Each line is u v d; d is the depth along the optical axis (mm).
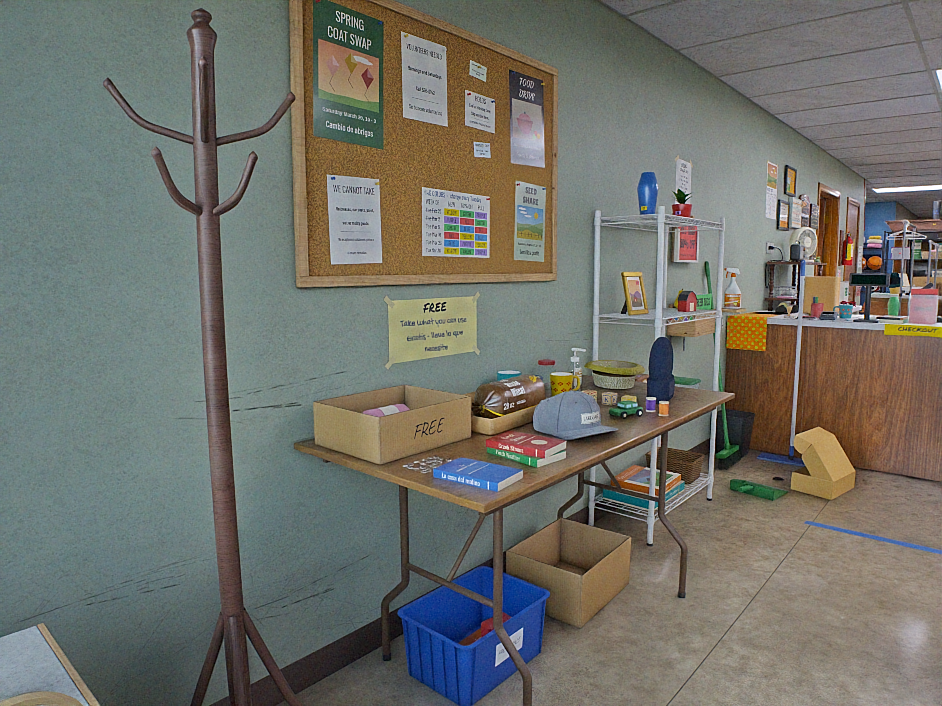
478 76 2138
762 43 3183
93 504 1334
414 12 1887
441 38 1992
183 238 1441
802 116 4708
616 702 1732
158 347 1418
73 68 1233
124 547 1391
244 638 1319
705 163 3738
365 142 1800
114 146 1309
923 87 3841
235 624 1290
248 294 1579
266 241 1605
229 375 1557
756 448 4179
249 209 1561
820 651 1935
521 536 2579
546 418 1786
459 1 2058
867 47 3183
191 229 1454
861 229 7874
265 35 1549
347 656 1915
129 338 1368
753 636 2036
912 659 1865
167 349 1434
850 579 2395
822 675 1815
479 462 1466
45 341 1241
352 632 1926
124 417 1372
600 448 1643
